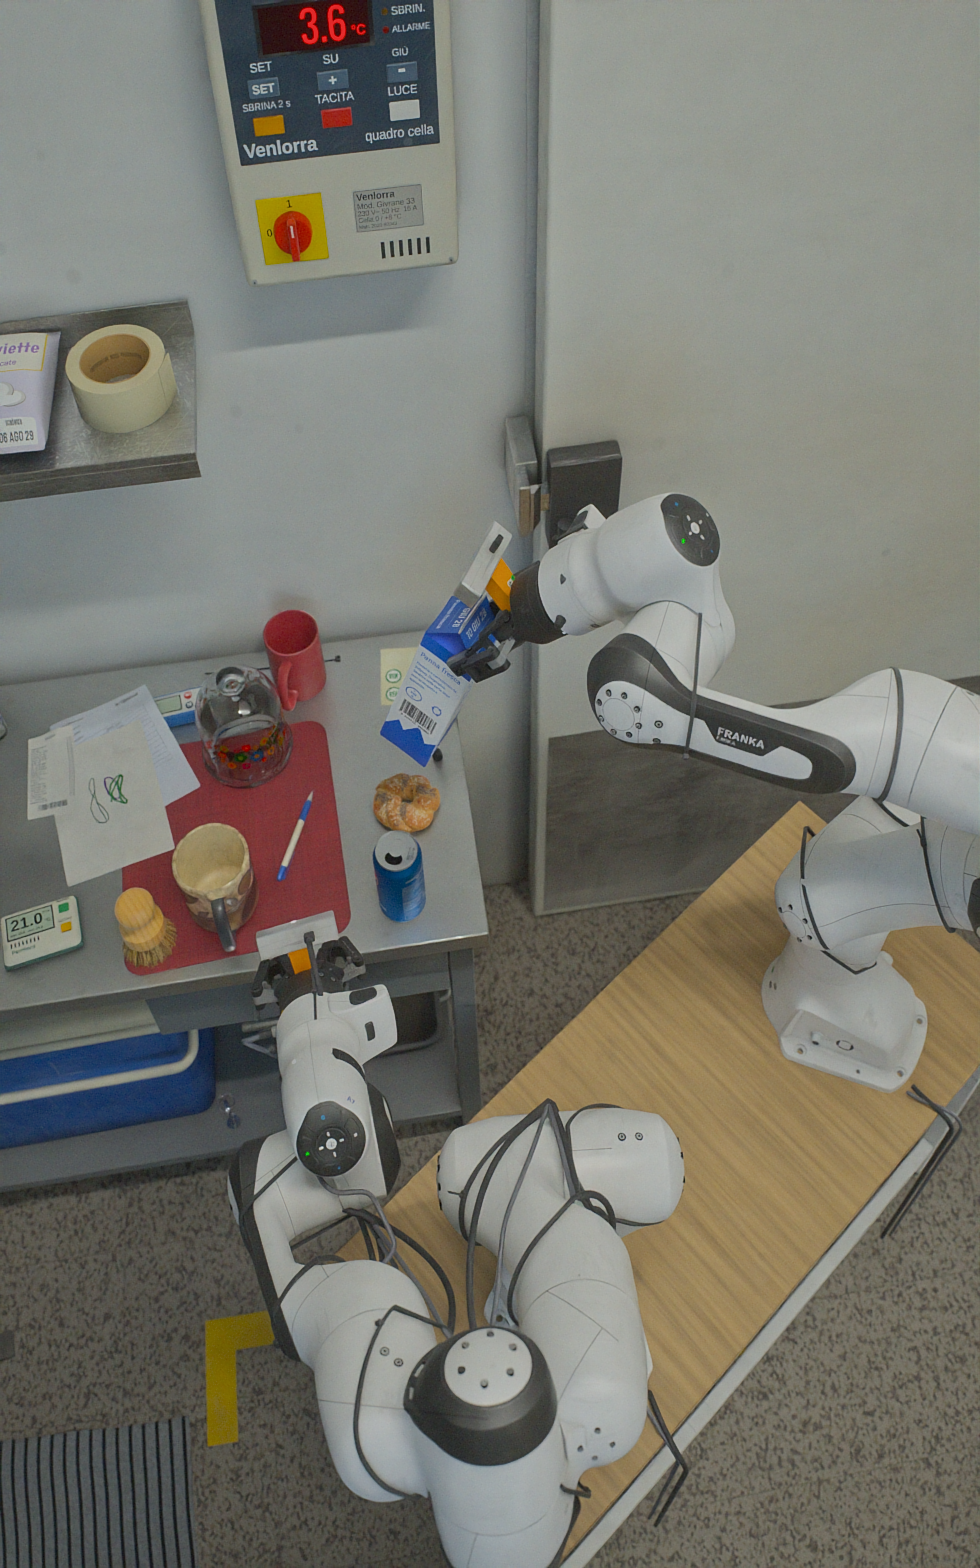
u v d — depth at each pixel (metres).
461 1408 0.939
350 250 1.368
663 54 1.261
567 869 2.392
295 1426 2.042
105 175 1.361
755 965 1.792
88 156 1.342
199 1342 2.114
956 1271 2.148
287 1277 1.172
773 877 1.868
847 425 1.668
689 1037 1.736
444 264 1.398
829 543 1.831
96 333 1.438
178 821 1.757
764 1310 1.546
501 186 1.441
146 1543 1.945
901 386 1.632
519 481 1.615
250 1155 1.309
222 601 1.862
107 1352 2.108
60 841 1.746
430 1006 2.238
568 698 2.007
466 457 1.726
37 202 1.371
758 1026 1.743
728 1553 1.930
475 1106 2.144
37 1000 1.618
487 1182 1.181
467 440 1.705
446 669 1.422
